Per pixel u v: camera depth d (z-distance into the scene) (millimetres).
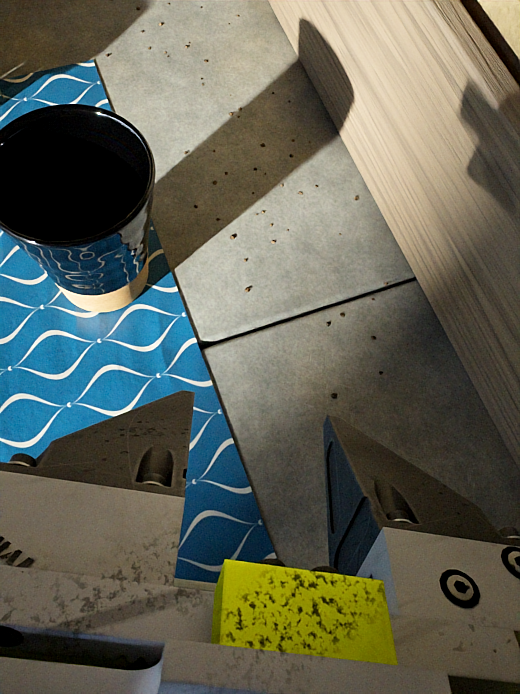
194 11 476
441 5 291
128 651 99
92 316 369
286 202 411
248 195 411
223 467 338
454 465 347
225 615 92
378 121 374
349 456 163
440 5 291
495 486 344
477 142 289
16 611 96
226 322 373
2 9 465
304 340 372
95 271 308
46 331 363
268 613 94
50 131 310
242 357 365
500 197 285
